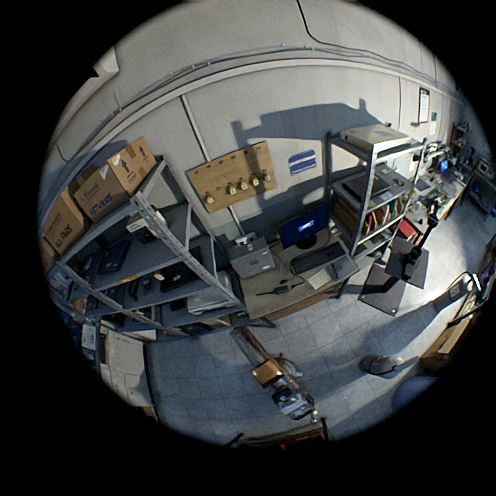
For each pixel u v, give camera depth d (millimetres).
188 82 560
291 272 1236
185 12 247
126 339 1179
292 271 1246
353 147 842
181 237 740
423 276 920
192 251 1060
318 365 1166
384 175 1192
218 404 919
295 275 1210
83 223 417
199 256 1016
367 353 1097
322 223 1320
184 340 1561
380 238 1538
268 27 448
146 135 644
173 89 554
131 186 473
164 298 850
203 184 943
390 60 623
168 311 1268
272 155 985
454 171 1514
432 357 575
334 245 1302
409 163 1482
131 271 643
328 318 1518
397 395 534
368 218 1149
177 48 405
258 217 1270
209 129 766
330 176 1194
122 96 440
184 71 512
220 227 1211
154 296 868
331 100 834
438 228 1763
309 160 1086
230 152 890
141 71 405
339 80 745
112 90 382
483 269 743
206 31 388
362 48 574
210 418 749
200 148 815
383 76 739
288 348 1377
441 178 1519
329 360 1176
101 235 844
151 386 972
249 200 1146
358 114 939
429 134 1269
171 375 1169
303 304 1533
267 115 813
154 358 1330
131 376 812
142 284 954
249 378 1174
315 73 695
